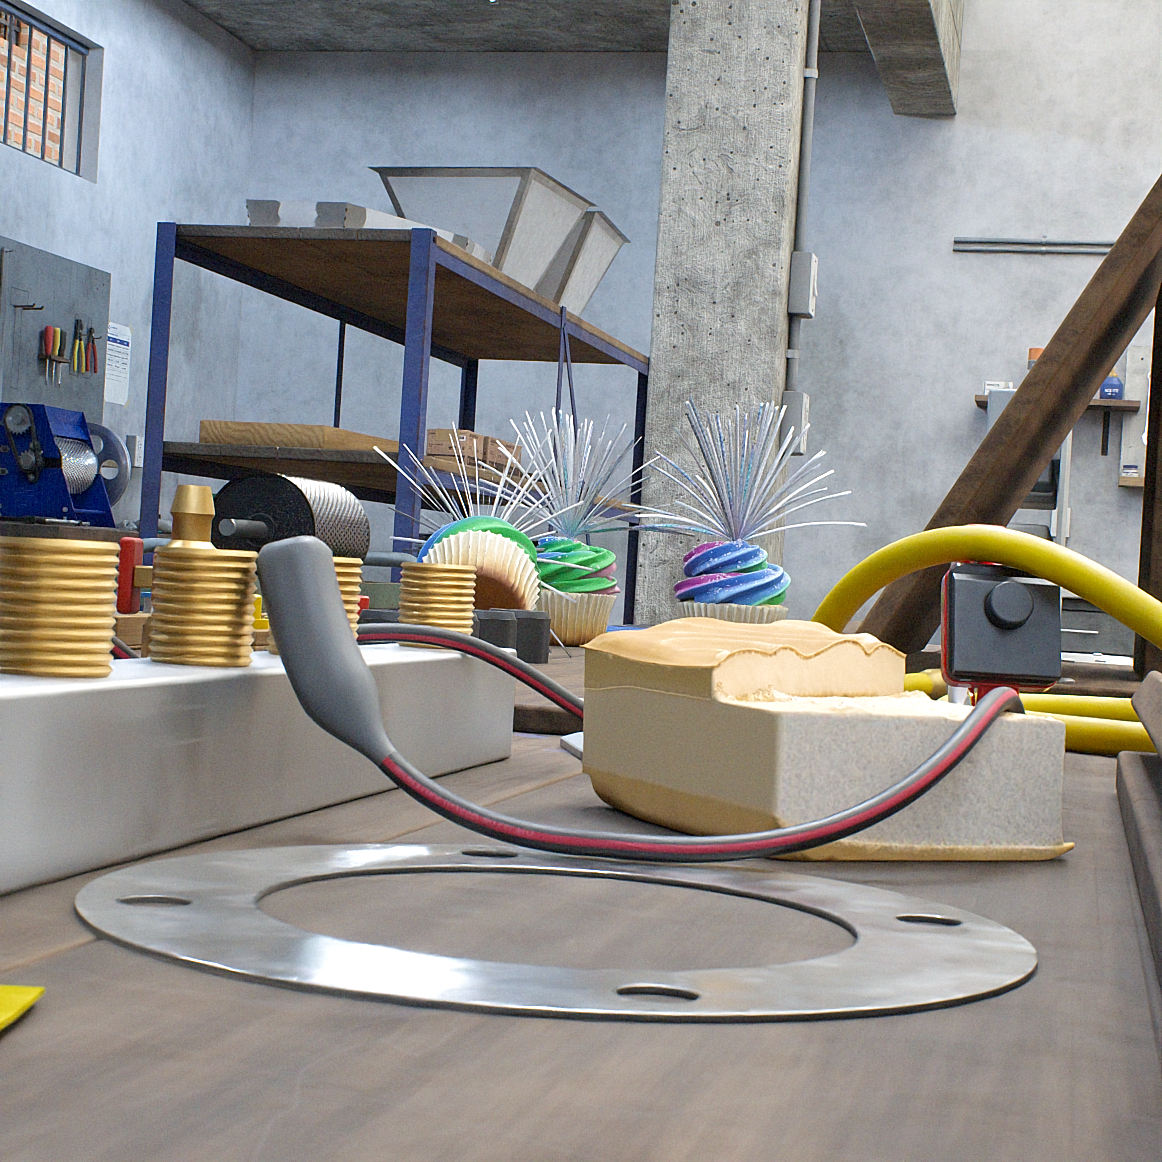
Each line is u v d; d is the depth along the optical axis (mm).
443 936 290
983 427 8288
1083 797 559
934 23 7031
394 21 8382
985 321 8292
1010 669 684
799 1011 248
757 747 396
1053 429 1261
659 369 4002
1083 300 1011
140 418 8122
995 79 8298
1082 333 1012
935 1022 253
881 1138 198
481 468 3936
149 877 320
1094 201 8203
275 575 393
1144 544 1233
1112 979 289
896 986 268
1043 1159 194
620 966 276
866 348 8399
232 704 378
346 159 8919
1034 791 415
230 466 3943
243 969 253
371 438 3861
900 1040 241
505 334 4850
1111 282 1008
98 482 6657
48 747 311
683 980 263
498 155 8765
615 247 5283
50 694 311
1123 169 8180
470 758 532
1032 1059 236
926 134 8357
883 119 8397
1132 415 8129
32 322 7193
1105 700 896
